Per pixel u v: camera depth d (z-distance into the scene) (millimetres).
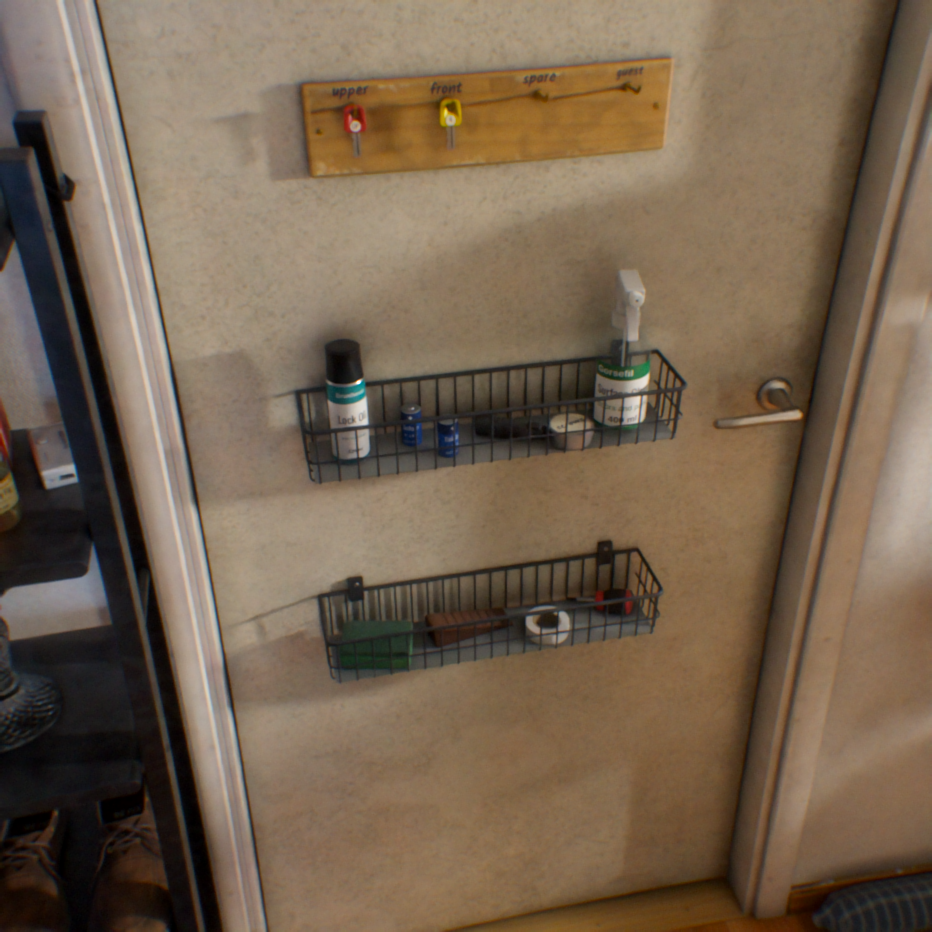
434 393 1313
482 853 1808
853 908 1878
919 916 1882
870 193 1263
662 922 1922
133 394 1146
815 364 1414
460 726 1638
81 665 1203
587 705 1673
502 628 1483
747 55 1175
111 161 1032
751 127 1219
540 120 1149
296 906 1773
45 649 1227
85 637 1242
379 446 1295
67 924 1227
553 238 1237
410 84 1101
